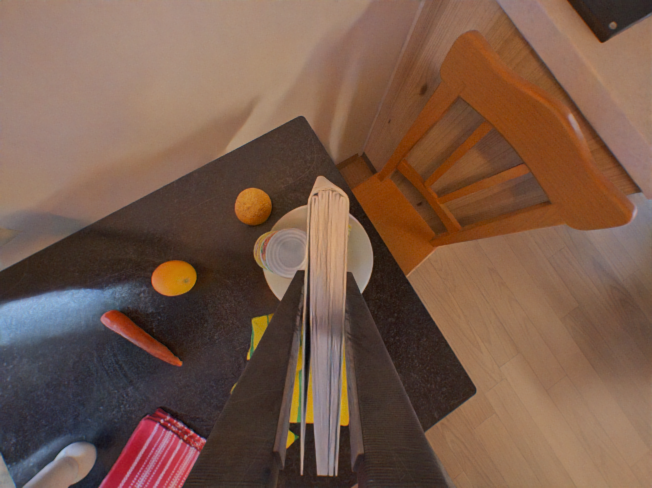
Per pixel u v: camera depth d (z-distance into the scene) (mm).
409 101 691
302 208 391
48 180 408
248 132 584
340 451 381
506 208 589
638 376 1178
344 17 440
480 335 1161
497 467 1085
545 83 390
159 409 370
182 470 356
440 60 535
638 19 329
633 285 1240
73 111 335
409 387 400
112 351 382
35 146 349
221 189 427
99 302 391
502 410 1120
